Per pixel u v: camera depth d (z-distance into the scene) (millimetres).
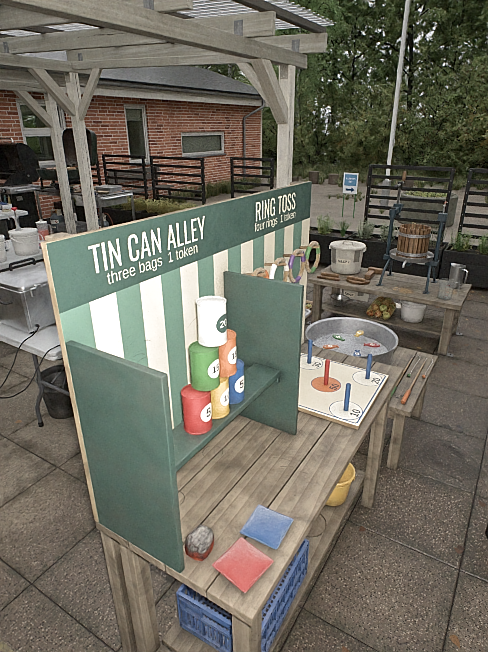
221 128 12551
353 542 2016
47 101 5577
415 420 2851
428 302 3547
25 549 1987
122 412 945
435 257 3700
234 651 1120
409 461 2502
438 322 3886
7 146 7071
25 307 2251
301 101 17172
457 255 5060
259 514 1185
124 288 1089
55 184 6314
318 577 1865
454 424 2810
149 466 961
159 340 1243
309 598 1776
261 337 1450
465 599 1769
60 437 2708
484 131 13995
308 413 1635
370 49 18616
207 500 1260
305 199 1854
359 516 2150
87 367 957
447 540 2023
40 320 2340
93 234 977
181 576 1052
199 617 1421
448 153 14661
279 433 1536
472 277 5055
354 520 2128
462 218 5249
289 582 1491
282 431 1555
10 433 2745
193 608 1433
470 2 17578
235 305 1462
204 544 1074
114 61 4126
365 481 2146
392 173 15798
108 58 4366
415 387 2431
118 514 1111
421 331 4086
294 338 1382
